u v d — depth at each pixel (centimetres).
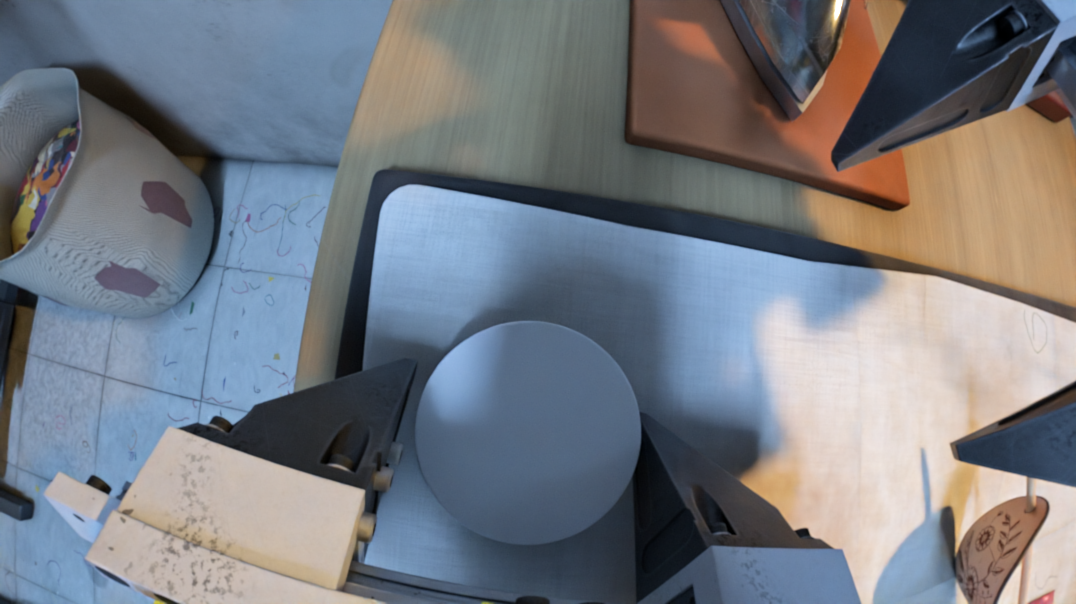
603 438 13.6
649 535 12.0
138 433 83.0
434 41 20.0
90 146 51.9
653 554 11.5
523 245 17.0
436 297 16.3
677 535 10.8
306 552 6.7
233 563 5.9
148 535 5.6
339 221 18.0
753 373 17.1
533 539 12.8
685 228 18.3
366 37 57.5
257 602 5.6
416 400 15.5
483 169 19.1
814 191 21.0
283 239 95.8
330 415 10.1
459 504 12.7
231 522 6.5
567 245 17.2
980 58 7.5
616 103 20.4
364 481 8.4
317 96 72.2
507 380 13.6
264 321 92.0
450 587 8.4
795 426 16.9
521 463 13.2
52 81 51.2
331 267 17.6
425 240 16.6
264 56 60.7
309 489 7.6
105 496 6.5
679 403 16.6
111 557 5.0
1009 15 6.8
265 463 7.6
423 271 16.4
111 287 65.2
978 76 7.6
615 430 13.6
